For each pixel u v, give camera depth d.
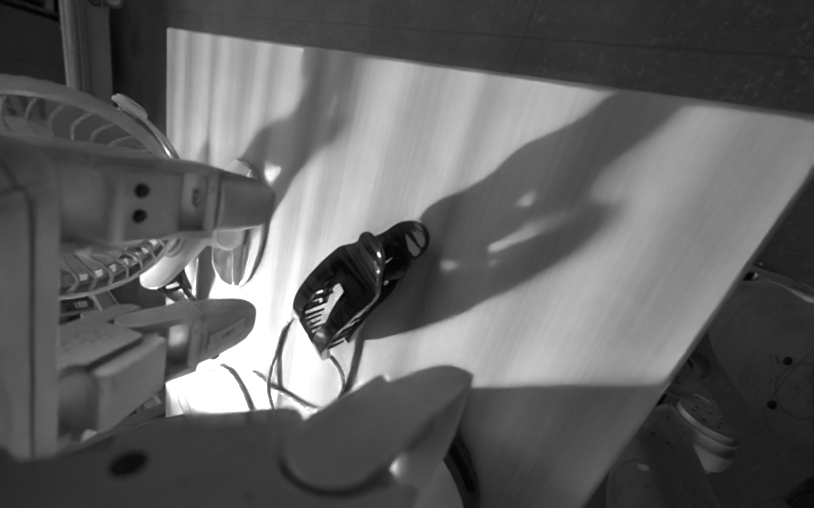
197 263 0.412
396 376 0.236
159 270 0.291
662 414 0.504
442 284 0.202
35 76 3.514
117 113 0.209
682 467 0.400
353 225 0.241
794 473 0.712
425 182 0.199
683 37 0.721
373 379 0.067
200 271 0.410
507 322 0.181
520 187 0.167
